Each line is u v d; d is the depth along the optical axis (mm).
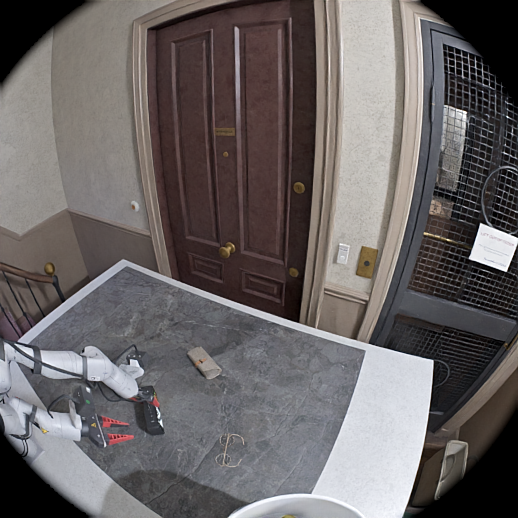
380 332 1195
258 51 884
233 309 1331
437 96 618
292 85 907
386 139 798
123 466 633
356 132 840
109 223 1821
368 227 990
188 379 985
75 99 1436
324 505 359
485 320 861
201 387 956
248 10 781
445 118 1349
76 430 455
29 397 770
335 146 887
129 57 1078
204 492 594
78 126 1549
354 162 899
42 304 2078
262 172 1169
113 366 667
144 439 743
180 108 1193
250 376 1004
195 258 1661
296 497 348
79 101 1424
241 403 900
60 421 441
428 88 623
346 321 1253
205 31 906
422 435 687
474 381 1005
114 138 1420
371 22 583
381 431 746
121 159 1474
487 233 728
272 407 883
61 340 1090
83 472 567
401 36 563
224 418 845
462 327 942
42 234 1968
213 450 734
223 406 888
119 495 530
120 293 1424
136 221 1674
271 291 1481
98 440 479
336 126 847
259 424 824
